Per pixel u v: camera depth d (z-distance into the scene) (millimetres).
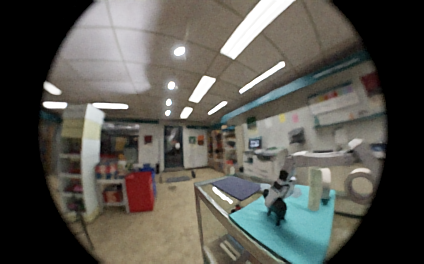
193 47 1119
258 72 1667
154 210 1344
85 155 835
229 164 3481
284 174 205
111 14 407
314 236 103
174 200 1783
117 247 461
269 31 833
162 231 900
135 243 604
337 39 575
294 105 1820
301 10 470
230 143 3979
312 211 180
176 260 523
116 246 467
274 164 1622
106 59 897
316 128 1388
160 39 907
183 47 785
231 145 3693
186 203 1695
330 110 1151
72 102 1467
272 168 1632
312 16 478
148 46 960
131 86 1719
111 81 1380
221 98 2803
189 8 605
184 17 694
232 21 768
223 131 3908
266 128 2528
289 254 91
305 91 1568
